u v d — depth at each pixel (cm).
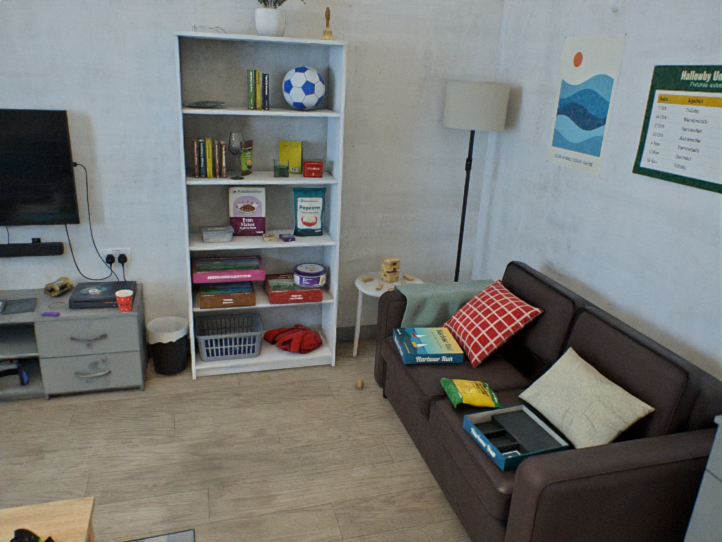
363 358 347.1
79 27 273.1
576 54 266.4
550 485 160.2
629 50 234.6
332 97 303.0
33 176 279.5
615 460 168.4
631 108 235.1
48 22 269.1
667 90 216.8
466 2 318.9
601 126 252.5
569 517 164.3
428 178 347.9
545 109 291.8
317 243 308.2
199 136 300.8
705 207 203.3
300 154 307.4
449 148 345.1
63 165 281.4
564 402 203.0
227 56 291.7
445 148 344.4
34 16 266.8
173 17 282.4
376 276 339.2
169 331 328.3
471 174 354.8
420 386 237.0
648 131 226.7
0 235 293.9
